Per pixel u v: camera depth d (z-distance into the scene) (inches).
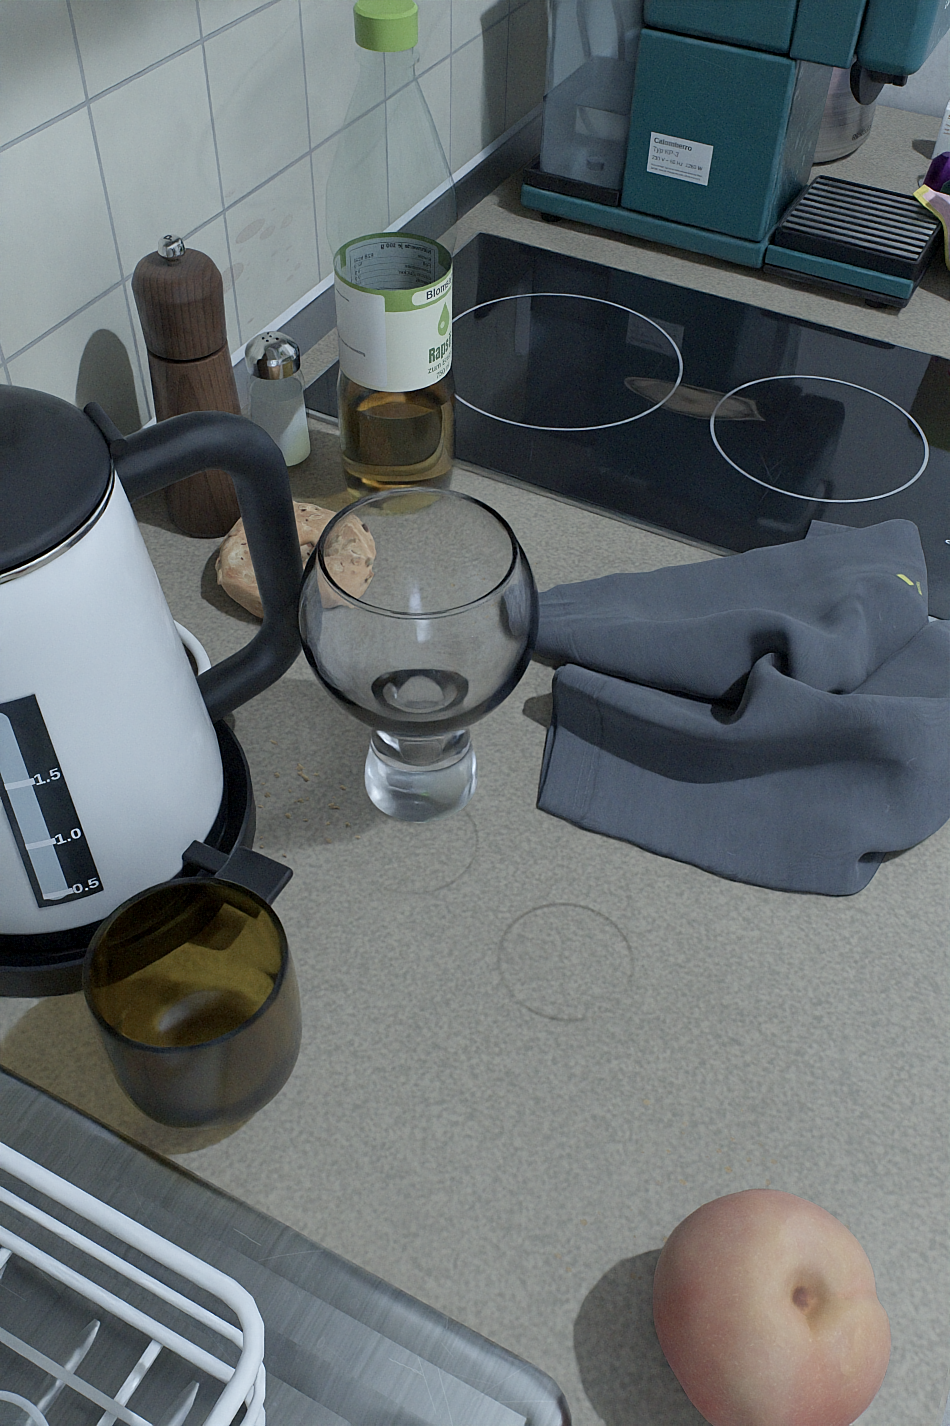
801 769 25.13
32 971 21.34
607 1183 19.99
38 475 17.75
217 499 29.60
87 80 25.62
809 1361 15.83
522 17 41.62
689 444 33.16
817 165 45.16
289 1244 19.08
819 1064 21.46
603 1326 18.54
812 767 25.05
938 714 24.17
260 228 32.76
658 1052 21.54
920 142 46.69
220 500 29.65
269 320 34.66
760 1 34.14
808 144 39.55
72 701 18.70
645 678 26.71
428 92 37.92
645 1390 17.98
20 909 20.85
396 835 24.53
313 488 31.84
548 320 37.20
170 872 22.10
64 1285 18.90
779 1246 16.32
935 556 30.31
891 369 35.84
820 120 39.85
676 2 35.16
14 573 17.00
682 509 31.30
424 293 26.71
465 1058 21.38
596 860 24.24
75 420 18.84
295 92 32.01
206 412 19.95
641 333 36.83
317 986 22.25
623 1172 20.11
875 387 35.20
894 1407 17.90
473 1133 20.49
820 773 25.01
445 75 38.46
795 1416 15.87
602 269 39.33
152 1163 19.87
